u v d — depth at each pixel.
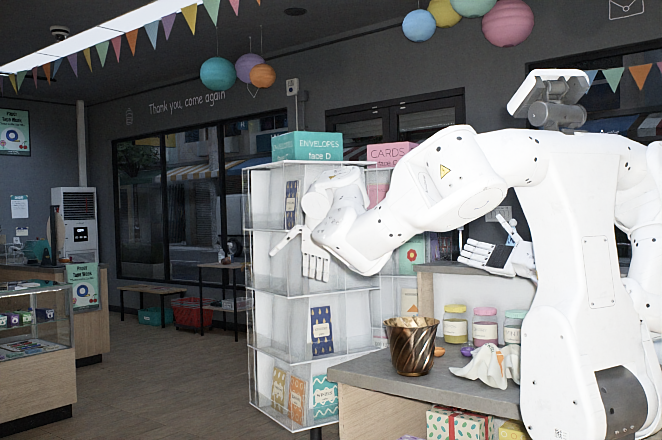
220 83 5.309
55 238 5.379
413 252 2.564
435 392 1.620
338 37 5.720
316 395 2.136
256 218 2.275
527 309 2.041
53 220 5.367
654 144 1.175
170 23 4.282
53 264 5.372
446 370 1.793
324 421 2.106
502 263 1.579
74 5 4.735
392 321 1.836
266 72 5.290
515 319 2.070
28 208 8.084
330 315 2.169
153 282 7.916
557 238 1.079
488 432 2.061
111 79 7.345
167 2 4.705
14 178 7.951
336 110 5.765
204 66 5.299
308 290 2.061
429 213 1.003
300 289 2.073
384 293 2.648
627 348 1.076
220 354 5.699
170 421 3.902
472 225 4.895
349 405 1.907
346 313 2.136
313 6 4.935
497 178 0.984
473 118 4.859
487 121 4.783
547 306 1.047
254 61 5.610
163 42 5.833
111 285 8.470
